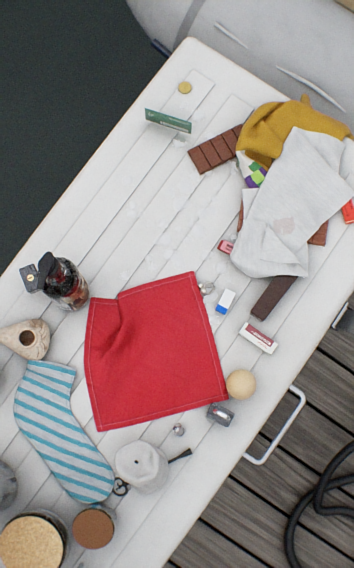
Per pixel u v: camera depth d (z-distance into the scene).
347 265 1.291
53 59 2.450
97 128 2.404
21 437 1.239
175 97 1.344
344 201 1.297
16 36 2.467
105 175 1.321
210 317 1.272
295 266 1.261
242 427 1.242
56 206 1.314
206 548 1.739
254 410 1.247
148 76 2.437
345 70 1.600
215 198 1.310
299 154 1.307
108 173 1.322
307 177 1.302
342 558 1.732
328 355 1.842
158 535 1.210
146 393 1.248
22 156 2.388
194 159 1.313
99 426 1.240
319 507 1.718
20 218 2.351
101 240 1.300
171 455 1.231
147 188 1.316
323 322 1.274
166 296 1.277
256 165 1.289
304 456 1.778
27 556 1.108
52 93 2.427
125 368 1.256
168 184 1.315
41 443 1.229
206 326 1.267
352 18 1.653
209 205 1.308
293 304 1.276
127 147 1.330
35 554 1.109
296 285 1.282
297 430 1.790
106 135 2.400
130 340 1.259
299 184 1.298
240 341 1.265
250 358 1.260
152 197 1.313
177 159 1.326
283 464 1.775
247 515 1.752
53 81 2.435
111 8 2.484
